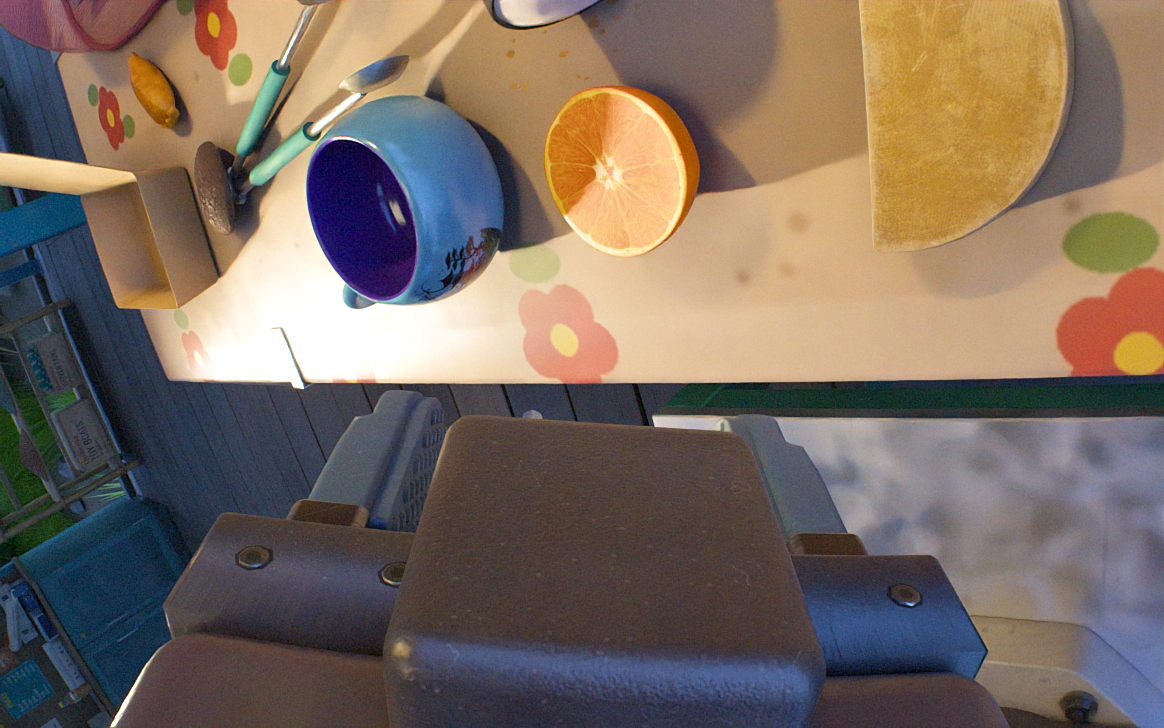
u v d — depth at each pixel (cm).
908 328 30.3
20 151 338.8
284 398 240.1
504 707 5.0
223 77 52.6
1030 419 42.6
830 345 32.8
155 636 369.5
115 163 71.0
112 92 65.7
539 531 6.3
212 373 73.9
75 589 338.8
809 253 31.7
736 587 5.8
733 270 34.3
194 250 61.9
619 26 32.6
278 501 278.9
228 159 56.2
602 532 6.3
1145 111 21.5
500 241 42.2
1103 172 23.3
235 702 6.6
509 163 39.6
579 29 33.8
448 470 7.0
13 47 296.8
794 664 5.1
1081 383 67.8
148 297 69.7
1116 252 24.0
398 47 40.9
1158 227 22.7
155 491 392.3
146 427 354.1
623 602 5.5
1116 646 43.5
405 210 44.6
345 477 11.6
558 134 32.8
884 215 26.1
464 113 40.0
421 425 13.4
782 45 28.8
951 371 29.8
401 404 13.9
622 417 153.2
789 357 34.3
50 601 327.9
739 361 36.0
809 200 30.8
